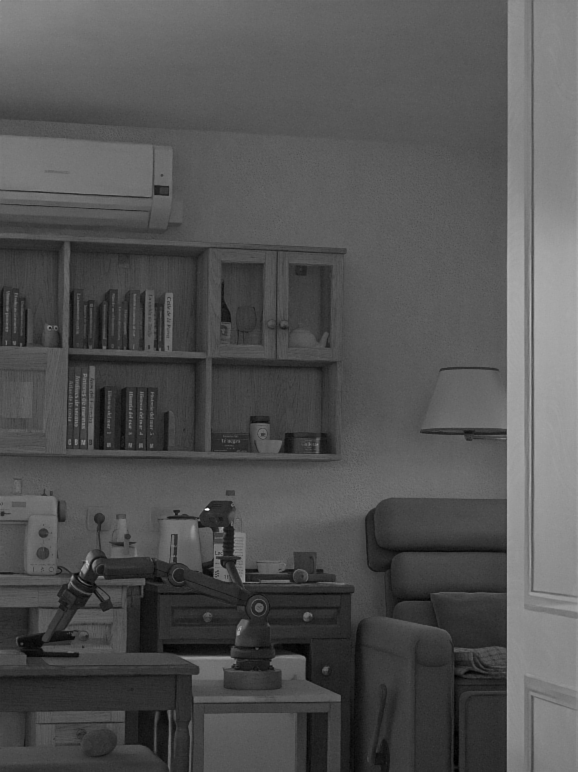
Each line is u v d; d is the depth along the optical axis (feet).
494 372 19.910
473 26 18.511
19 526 19.882
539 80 6.260
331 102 20.104
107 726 18.446
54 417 19.243
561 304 5.958
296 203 20.877
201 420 19.917
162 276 20.426
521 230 6.431
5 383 19.157
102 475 20.131
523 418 6.352
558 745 5.879
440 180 21.296
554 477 5.988
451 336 21.180
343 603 19.112
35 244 19.709
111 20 18.092
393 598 20.057
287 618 18.971
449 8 18.123
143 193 19.805
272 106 20.144
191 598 18.751
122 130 20.480
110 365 20.216
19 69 19.042
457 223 21.304
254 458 19.758
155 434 19.689
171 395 20.346
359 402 20.867
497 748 17.451
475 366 21.219
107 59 18.900
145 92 19.683
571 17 5.927
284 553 20.532
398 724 17.877
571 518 5.803
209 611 18.803
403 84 19.739
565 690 5.772
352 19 18.267
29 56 18.768
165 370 20.352
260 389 20.583
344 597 19.120
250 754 18.594
